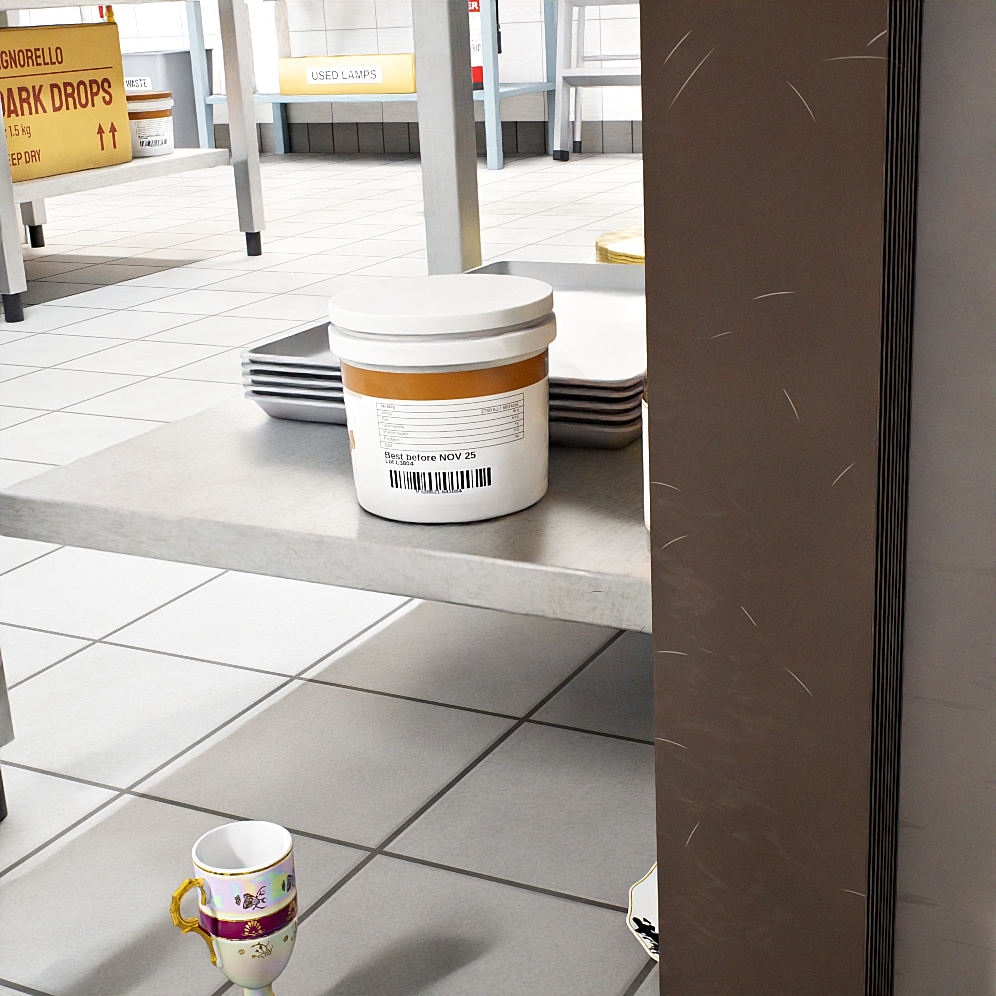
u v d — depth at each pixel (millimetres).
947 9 449
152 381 2252
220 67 5102
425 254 3226
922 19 428
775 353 445
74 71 2904
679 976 532
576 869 955
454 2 1444
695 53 436
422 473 881
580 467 984
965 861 522
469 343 852
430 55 1458
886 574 456
